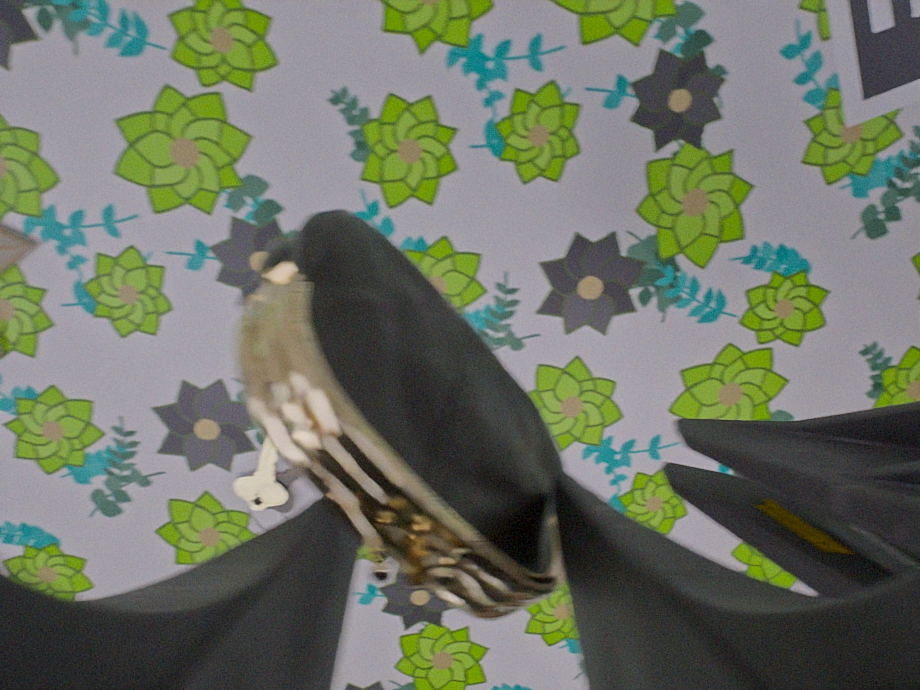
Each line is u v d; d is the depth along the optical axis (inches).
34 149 11.14
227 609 2.67
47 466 12.96
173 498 13.32
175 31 10.69
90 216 11.52
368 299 5.02
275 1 10.63
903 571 4.96
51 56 10.71
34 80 10.81
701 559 3.32
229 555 3.42
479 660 14.98
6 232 11.34
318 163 11.44
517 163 11.60
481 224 11.91
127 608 2.35
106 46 10.71
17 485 13.05
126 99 10.97
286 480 13.18
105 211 11.51
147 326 12.18
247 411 12.81
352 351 4.58
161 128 11.13
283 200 11.60
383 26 10.82
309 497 13.47
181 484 13.23
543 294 12.37
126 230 11.63
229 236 11.75
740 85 11.38
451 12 10.80
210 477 13.21
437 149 11.46
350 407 4.15
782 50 11.24
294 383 4.06
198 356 12.41
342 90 11.09
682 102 11.42
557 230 12.01
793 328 12.84
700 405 13.26
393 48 10.93
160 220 11.60
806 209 12.12
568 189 11.79
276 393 4.10
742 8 11.01
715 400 13.24
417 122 11.31
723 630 2.37
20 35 10.60
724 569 3.16
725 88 11.39
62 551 13.57
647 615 3.14
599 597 4.08
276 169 11.43
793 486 4.89
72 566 13.69
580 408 13.15
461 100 11.23
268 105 11.10
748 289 12.54
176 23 10.65
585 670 4.59
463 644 14.82
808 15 11.09
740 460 5.20
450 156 11.51
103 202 11.46
